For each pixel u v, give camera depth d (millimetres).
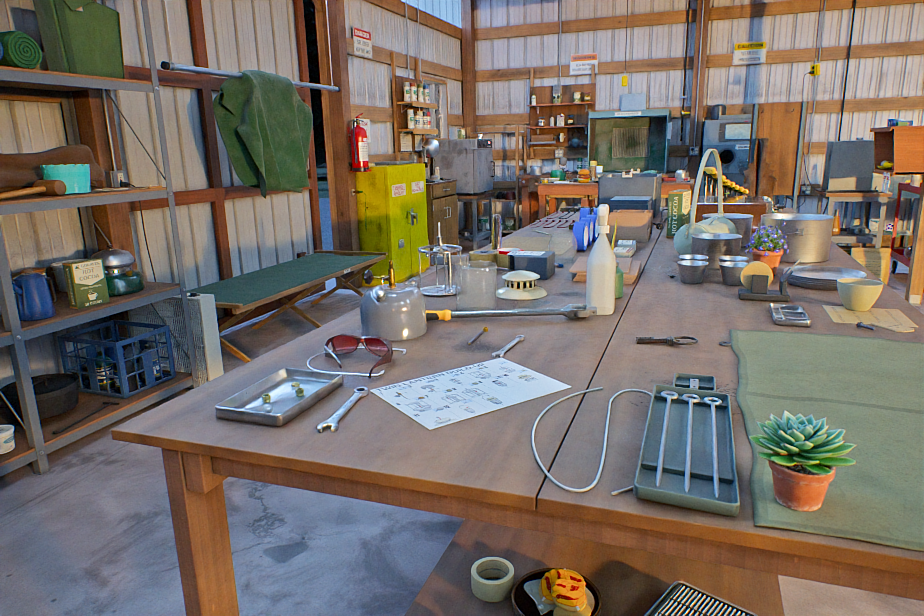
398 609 1865
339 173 5843
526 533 1752
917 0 7049
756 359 1290
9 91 3095
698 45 7733
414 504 938
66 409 2946
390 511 2366
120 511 2414
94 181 3240
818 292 1836
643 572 1582
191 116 4355
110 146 3452
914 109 7318
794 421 781
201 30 4344
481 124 8986
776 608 1451
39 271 3113
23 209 2576
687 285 1966
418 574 2015
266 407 1074
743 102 7877
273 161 4055
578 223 2603
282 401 1132
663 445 895
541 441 962
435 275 2215
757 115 5753
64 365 3291
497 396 1134
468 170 7711
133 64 3894
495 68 8777
